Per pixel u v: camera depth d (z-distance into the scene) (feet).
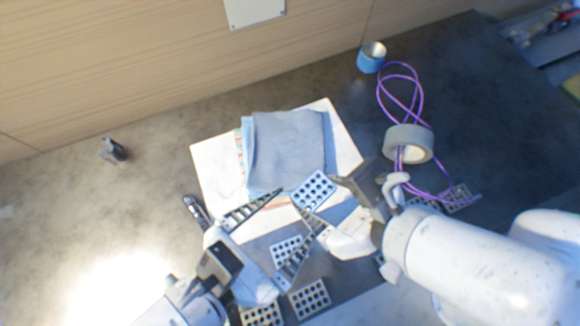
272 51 2.362
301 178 2.025
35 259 1.926
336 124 2.367
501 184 2.122
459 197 1.997
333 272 1.869
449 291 0.703
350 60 2.678
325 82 2.566
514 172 2.163
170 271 1.883
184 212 2.057
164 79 2.153
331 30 2.429
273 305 1.789
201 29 1.896
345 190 2.113
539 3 3.557
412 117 2.391
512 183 2.125
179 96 2.386
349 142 2.291
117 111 2.248
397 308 2.015
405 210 0.911
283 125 2.307
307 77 2.594
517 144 2.268
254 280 1.093
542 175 2.150
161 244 1.960
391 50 2.728
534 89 2.505
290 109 2.441
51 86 1.818
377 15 2.500
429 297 2.043
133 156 2.261
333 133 2.329
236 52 2.208
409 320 1.982
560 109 2.409
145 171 2.202
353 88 2.533
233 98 2.500
